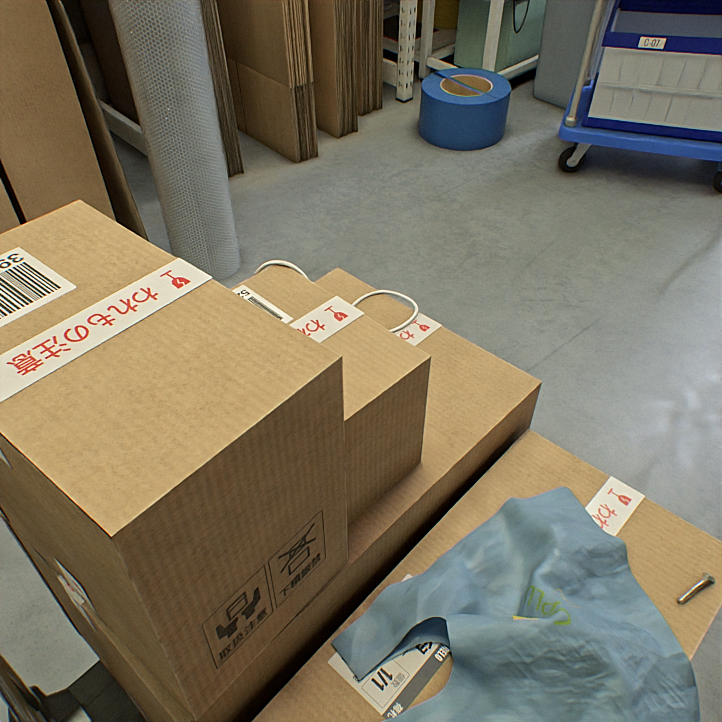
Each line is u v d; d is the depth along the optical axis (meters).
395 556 0.923
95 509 0.470
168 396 0.546
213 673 0.674
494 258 2.273
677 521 0.936
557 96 3.059
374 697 0.773
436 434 0.955
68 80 1.821
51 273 0.661
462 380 1.031
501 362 1.058
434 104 2.736
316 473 0.645
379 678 0.788
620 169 2.679
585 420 1.761
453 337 1.101
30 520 0.706
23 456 0.510
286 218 2.459
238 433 0.516
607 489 0.971
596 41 2.672
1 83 1.729
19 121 1.799
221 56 2.375
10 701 0.797
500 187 2.598
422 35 3.160
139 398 0.545
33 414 0.533
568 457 1.013
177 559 0.530
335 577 0.801
